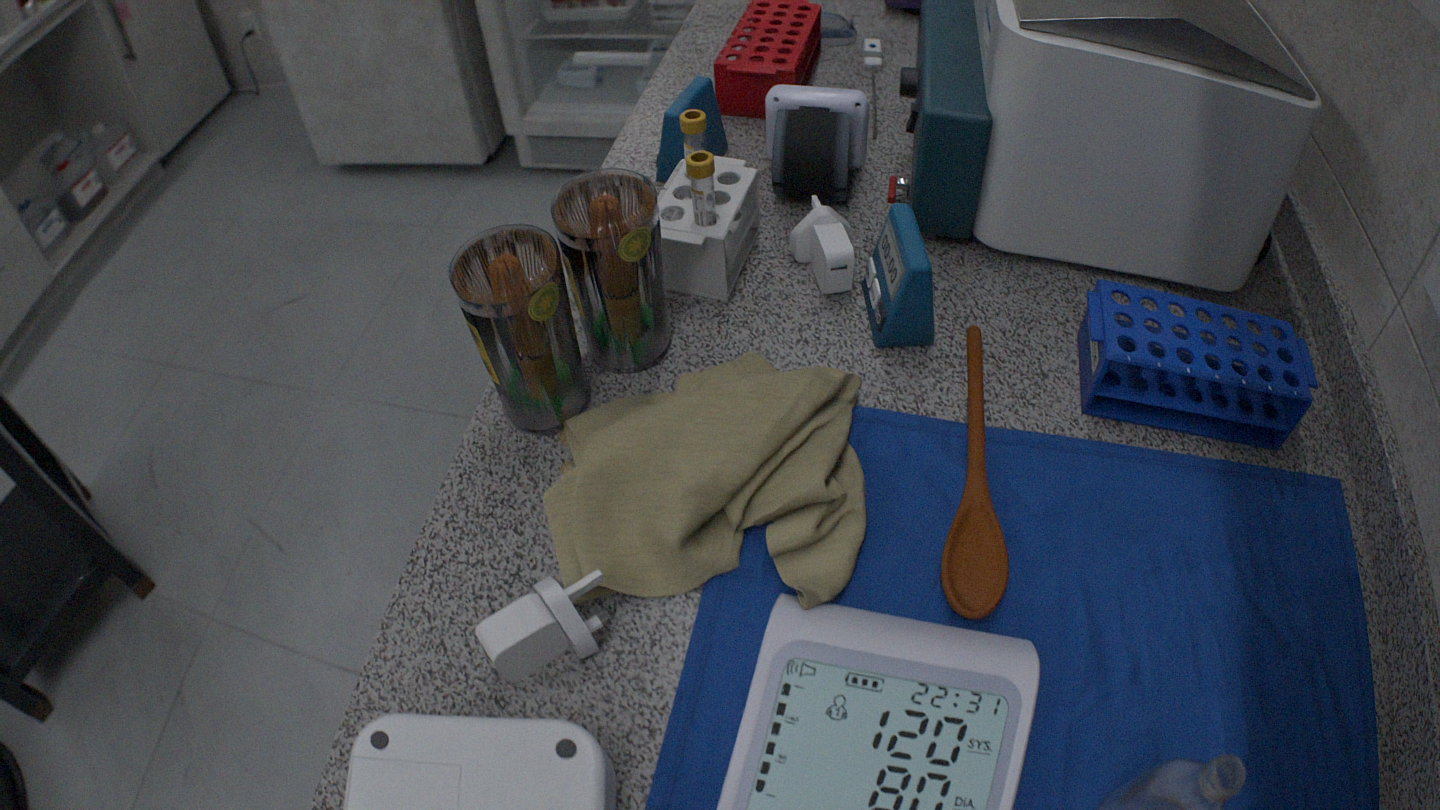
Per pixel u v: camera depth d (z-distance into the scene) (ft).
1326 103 1.698
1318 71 1.723
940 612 1.406
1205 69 1.409
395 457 5.421
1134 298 1.602
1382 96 1.390
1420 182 1.260
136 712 4.228
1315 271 1.737
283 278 6.776
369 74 6.583
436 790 1.130
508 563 1.535
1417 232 1.287
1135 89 1.473
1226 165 1.529
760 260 2.014
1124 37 1.429
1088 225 1.788
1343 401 1.555
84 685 4.331
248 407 5.823
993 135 1.719
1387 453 1.334
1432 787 0.895
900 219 1.714
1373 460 1.386
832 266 1.836
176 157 8.656
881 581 1.456
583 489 1.536
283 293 6.642
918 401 1.709
